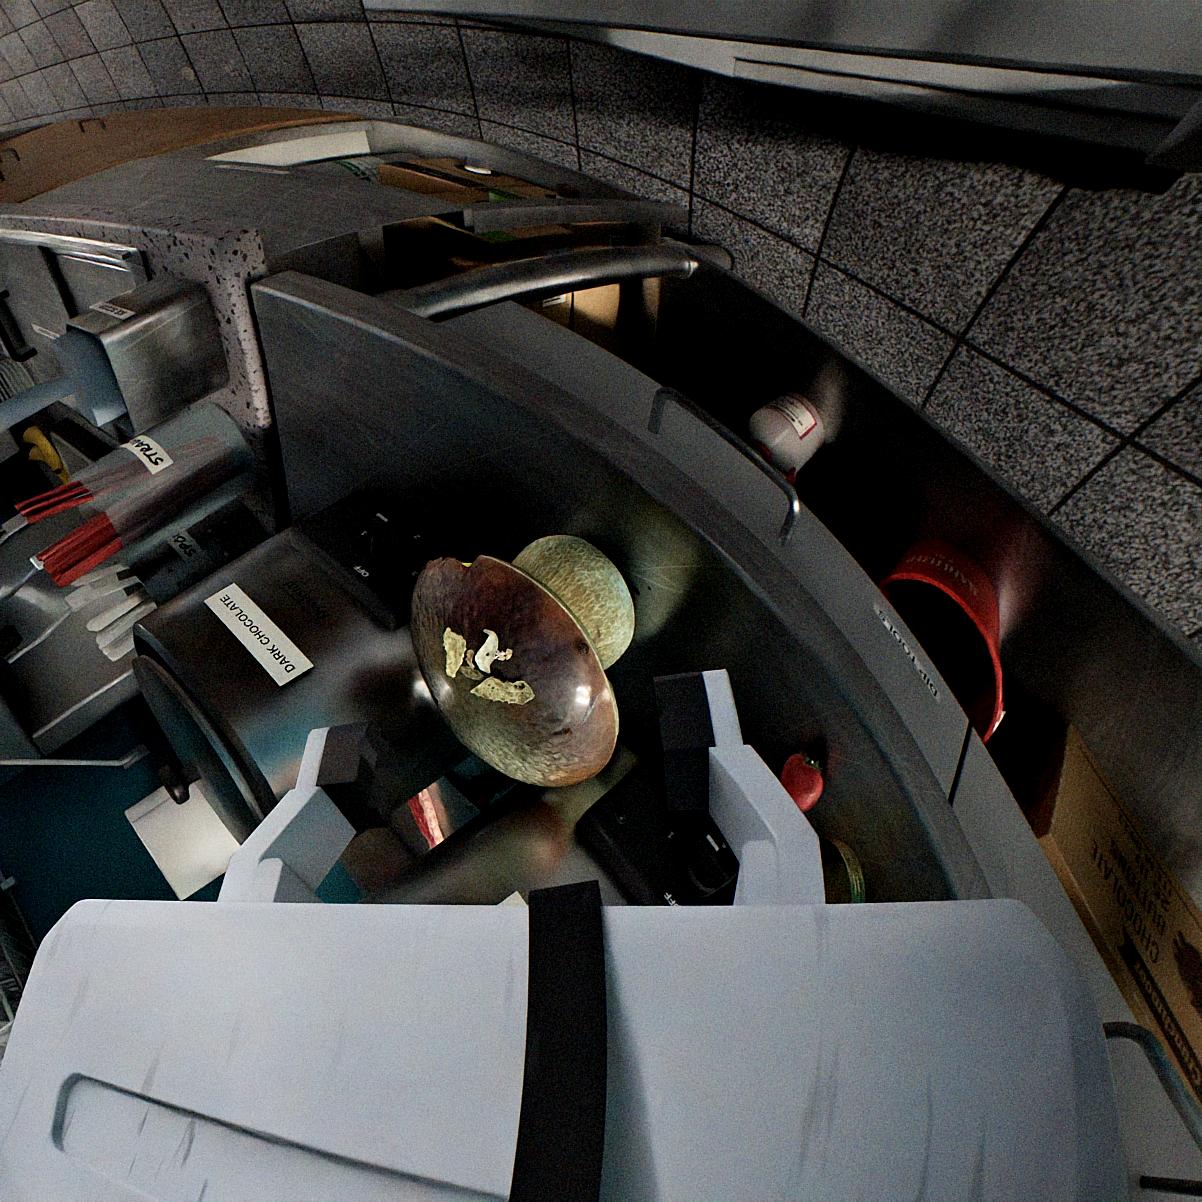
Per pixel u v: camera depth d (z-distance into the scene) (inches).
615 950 2.44
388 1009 3.28
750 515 6.99
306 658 13.52
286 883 4.77
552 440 8.28
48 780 39.09
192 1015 4.31
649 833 9.16
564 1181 1.97
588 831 9.98
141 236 14.23
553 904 2.79
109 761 36.59
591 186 11.93
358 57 15.95
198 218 13.03
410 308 12.01
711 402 14.93
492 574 8.44
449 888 11.18
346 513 14.00
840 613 5.60
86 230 16.18
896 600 8.89
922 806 3.38
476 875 11.01
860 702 4.37
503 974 2.86
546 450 8.60
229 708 13.91
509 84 10.14
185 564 22.93
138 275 16.12
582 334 18.90
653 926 2.34
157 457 18.92
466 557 13.16
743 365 11.13
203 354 15.80
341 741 4.92
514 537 11.11
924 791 3.36
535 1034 2.47
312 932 3.90
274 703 13.63
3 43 35.11
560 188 13.13
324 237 12.49
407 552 12.71
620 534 8.18
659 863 8.93
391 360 10.62
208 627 14.84
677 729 2.79
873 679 4.22
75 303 21.61
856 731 4.55
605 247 13.82
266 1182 3.41
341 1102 3.23
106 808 36.95
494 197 14.17
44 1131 4.81
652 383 8.70
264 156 23.34
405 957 3.34
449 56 10.93
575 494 8.65
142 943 5.02
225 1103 3.78
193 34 22.15
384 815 4.95
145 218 14.15
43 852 37.47
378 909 3.66
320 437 15.29
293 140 22.25
